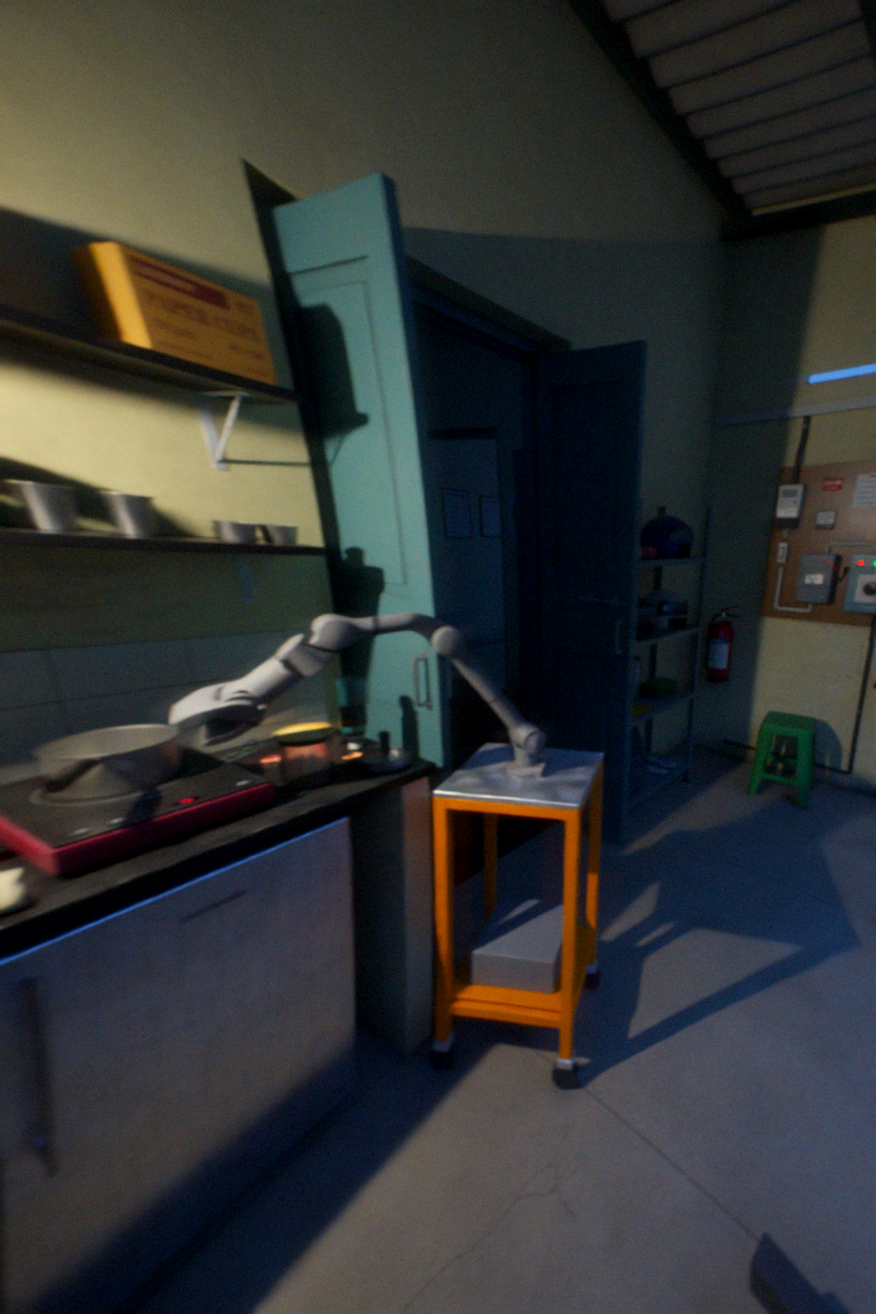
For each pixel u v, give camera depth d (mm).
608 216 2414
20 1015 1024
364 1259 1319
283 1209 1402
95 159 1292
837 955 2105
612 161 2389
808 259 3033
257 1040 1325
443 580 6348
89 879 1055
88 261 1226
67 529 1216
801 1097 1623
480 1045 1712
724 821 2955
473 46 1873
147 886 1070
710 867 2554
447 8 1803
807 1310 1146
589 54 2228
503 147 1984
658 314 2794
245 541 1406
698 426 3304
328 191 1398
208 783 1245
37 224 1243
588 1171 1438
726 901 2336
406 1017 1650
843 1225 1393
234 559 1514
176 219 1378
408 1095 1593
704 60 2262
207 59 1410
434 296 1984
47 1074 1032
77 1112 1117
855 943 2170
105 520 1337
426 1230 1351
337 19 1592
